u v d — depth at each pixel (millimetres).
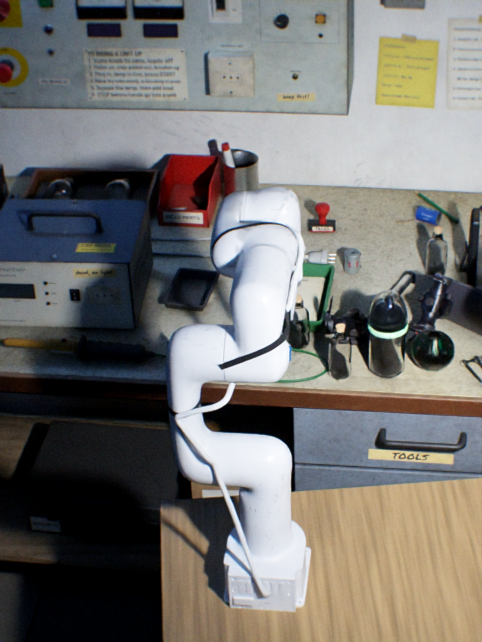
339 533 2315
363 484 2497
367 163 2887
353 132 2847
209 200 2782
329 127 2846
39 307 2502
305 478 2504
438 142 2838
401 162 2877
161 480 3023
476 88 2748
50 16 2570
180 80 2626
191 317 2552
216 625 2159
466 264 2594
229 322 2537
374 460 2460
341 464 2474
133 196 2868
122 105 2672
